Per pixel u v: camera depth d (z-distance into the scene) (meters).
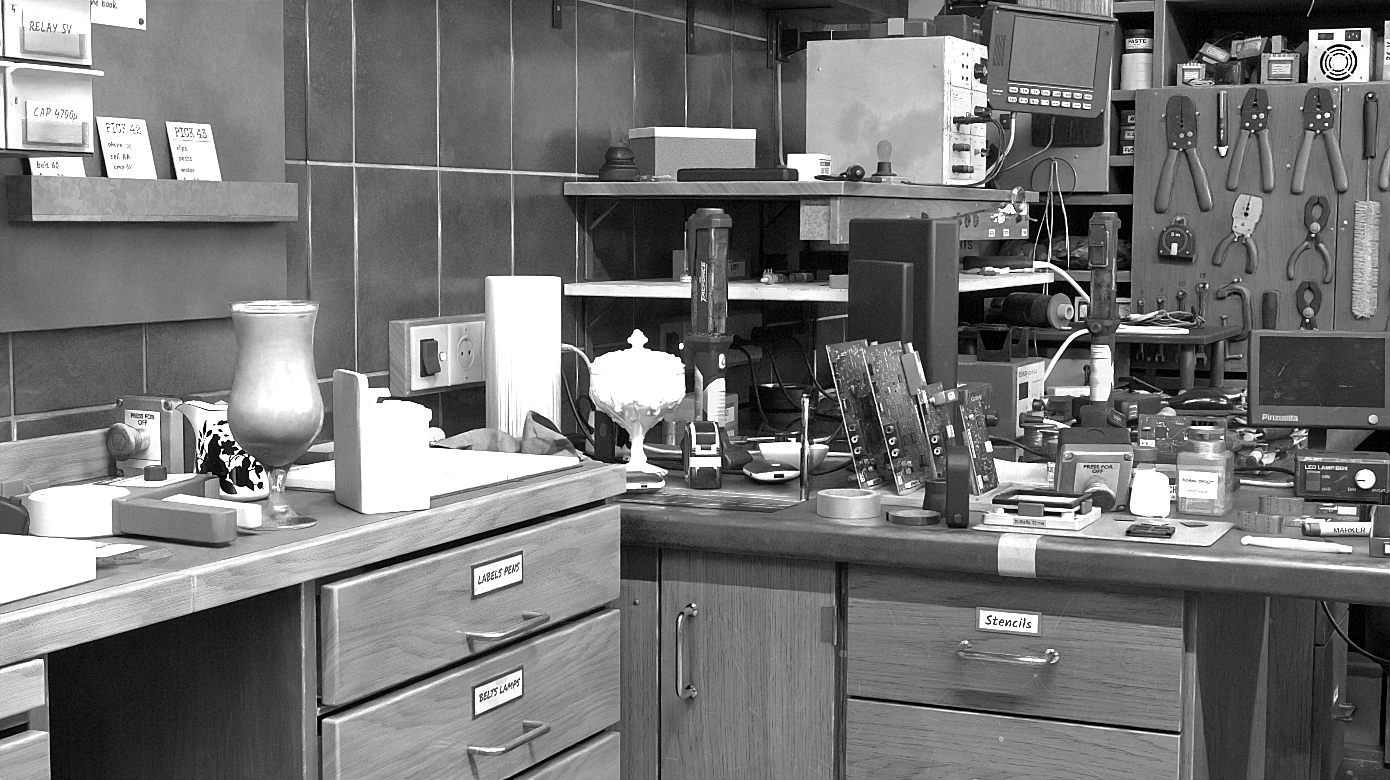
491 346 2.572
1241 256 3.972
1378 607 3.105
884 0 3.800
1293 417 2.475
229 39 2.241
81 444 2.048
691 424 2.455
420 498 1.851
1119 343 3.910
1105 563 2.038
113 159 2.056
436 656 1.847
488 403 2.586
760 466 2.487
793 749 2.237
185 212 2.135
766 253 3.736
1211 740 2.168
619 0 3.148
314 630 1.701
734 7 3.564
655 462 2.712
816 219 2.854
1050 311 3.798
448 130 2.697
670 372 2.514
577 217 3.051
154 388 2.173
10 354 1.975
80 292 2.037
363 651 1.735
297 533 1.716
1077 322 4.076
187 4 2.172
